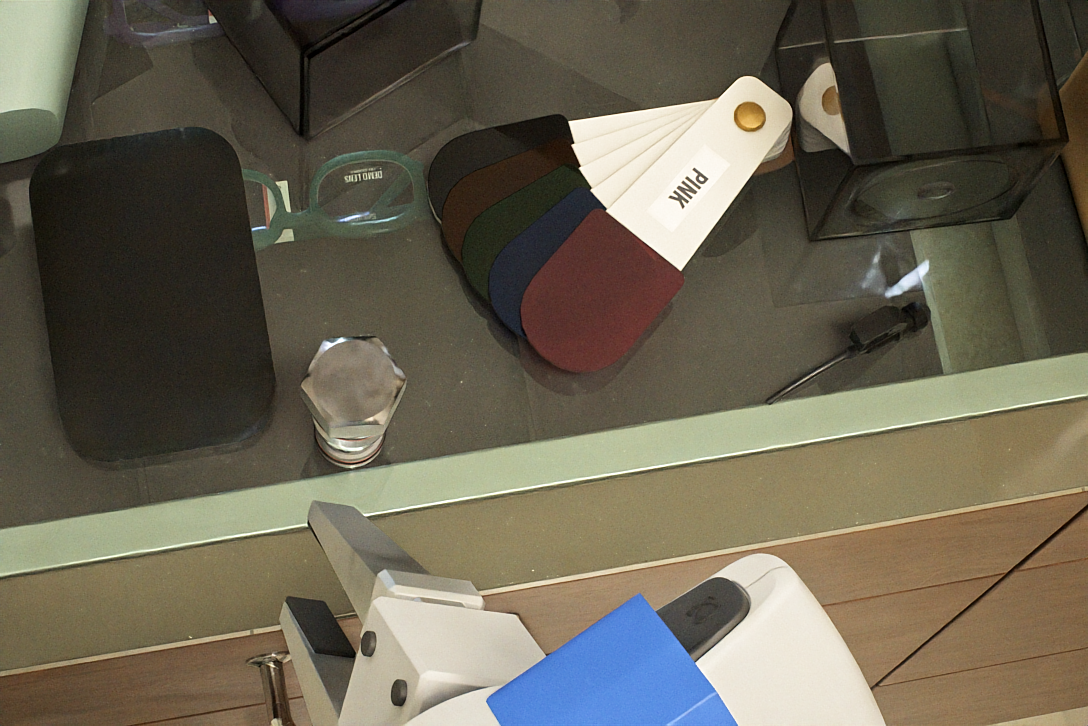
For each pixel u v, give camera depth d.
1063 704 1.710
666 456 0.933
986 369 0.954
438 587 0.633
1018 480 0.942
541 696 0.541
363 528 0.690
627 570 0.920
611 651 0.541
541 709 0.538
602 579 0.925
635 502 0.927
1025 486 0.942
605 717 0.527
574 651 0.548
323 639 0.692
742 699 0.547
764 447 0.937
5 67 0.883
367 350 0.856
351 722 0.616
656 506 0.927
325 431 0.860
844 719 0.564
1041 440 0.947
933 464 0.941
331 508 0.703
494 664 0.597
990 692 1.571
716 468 0.933
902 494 0.937
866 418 0.944
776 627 0.549
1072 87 0.941
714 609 0.554
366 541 0.677
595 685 0.535
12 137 0.903
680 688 0.524
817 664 0.557
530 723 0.536
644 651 0.536
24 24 0.887
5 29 0.886
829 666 0.559
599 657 0.542
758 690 0.549
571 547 0.920
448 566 0.914
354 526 0.690
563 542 0.921
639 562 0.921
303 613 0.706
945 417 0.947
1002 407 0.950
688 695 0.522
